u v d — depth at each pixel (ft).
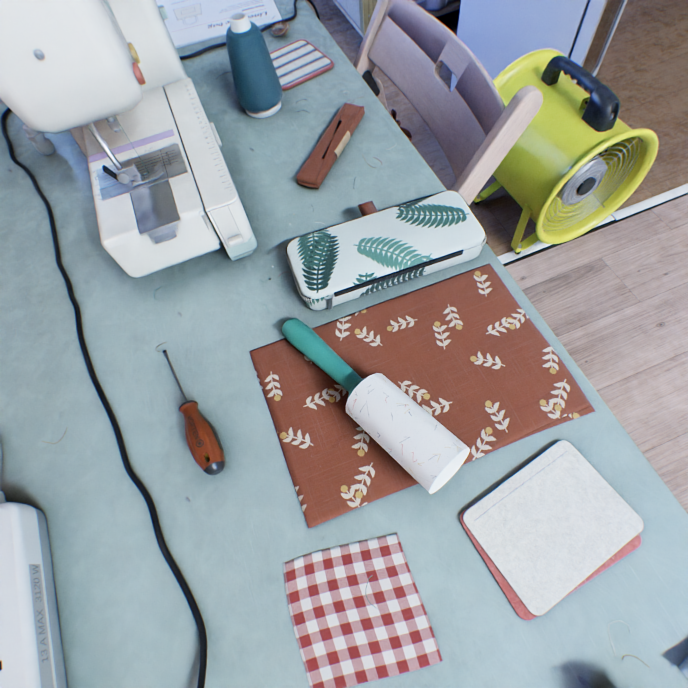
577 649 0.997
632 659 0.981
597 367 3.890
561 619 1.026
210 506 1.213
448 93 2.267
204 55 2.282
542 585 1.047
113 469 1.284
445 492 1.179
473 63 2.108
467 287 1.467
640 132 3.310
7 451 1.339
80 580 1.152
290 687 1.009
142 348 1.471
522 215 4.049
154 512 1.203
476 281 1.476
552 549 1.081
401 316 1.435
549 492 1.142
